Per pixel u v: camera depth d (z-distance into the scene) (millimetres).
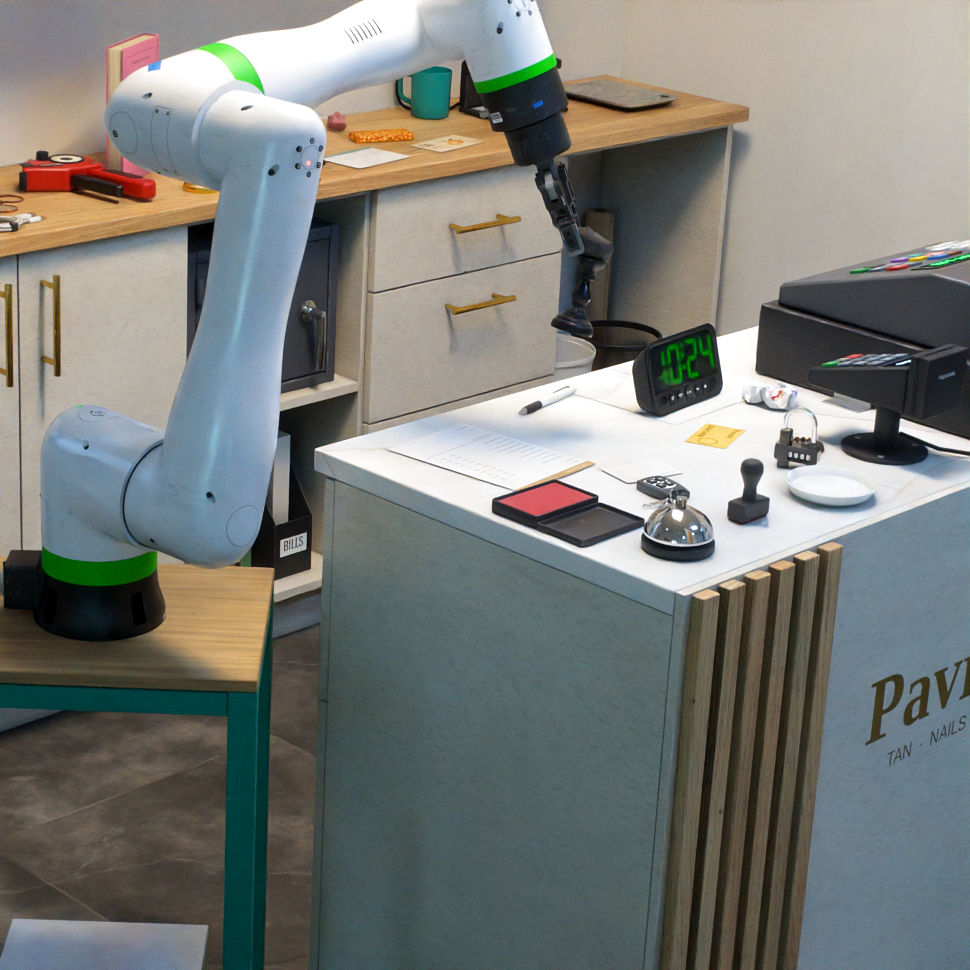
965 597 3094
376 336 4567
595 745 2794
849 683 2948
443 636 2935
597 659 2762
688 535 2733
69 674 2773
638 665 2719
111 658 2816
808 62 5110
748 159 5273
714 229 5279
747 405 3277
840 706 2948
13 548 4079
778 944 2987
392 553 2967
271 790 4108
